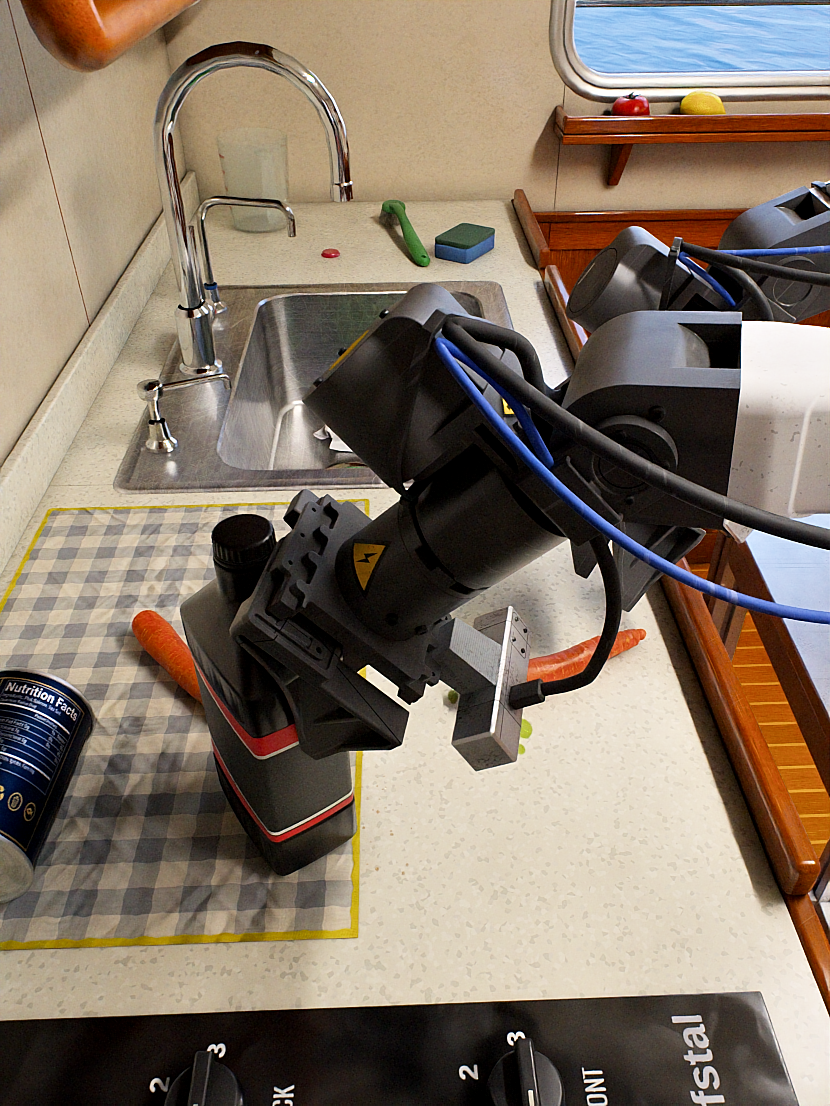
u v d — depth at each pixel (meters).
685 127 1.508
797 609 0.279
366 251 1.450
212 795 0.600
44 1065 0.460
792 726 1.810
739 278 0.538
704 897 0.540
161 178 0.959
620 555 0.610
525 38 1.508
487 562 0.371
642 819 0.584
